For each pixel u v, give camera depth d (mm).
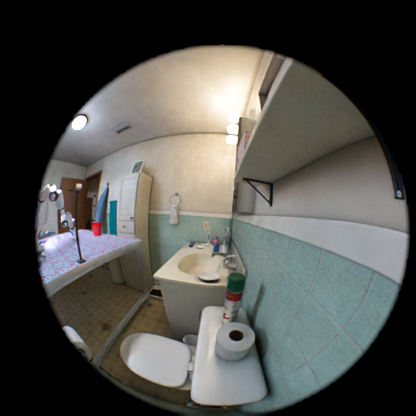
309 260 175
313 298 139
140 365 185
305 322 134
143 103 461
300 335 128
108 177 1294
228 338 227
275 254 321
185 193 1417
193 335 666
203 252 1148
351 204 88
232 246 1160
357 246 72
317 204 167
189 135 1280
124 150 1235
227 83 397
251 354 222
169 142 1284
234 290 330
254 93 415
